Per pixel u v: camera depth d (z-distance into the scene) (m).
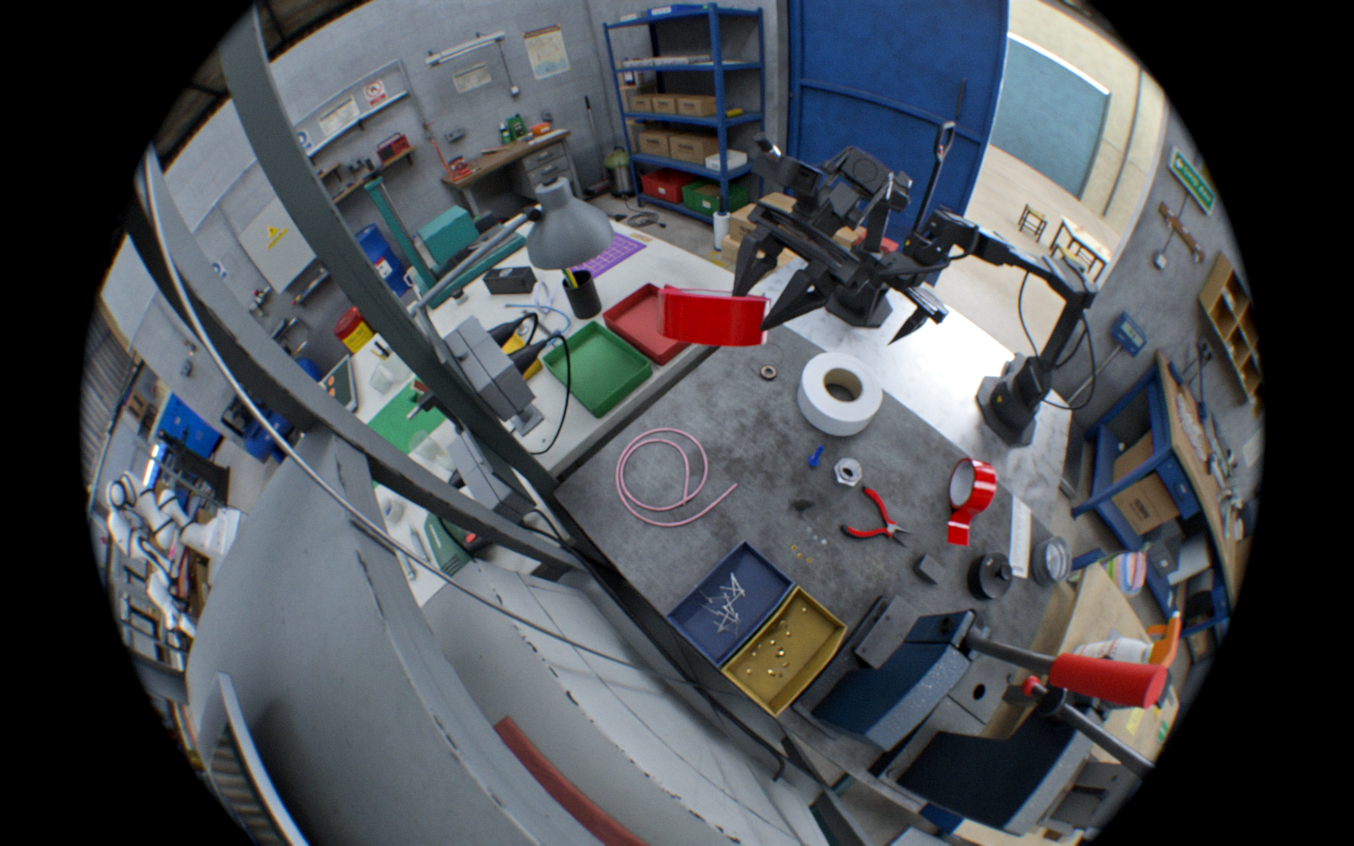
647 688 0.370
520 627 0.254
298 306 1.713
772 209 0.330
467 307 0.962
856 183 0.299
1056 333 0.430
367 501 0.142
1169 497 0.472
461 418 0.396
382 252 1.847
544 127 2.113
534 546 0.391
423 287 1.018
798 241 0.318
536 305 0.828
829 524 0.543
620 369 0.750
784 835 0.174
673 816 0.160
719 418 0.668
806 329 0.842
